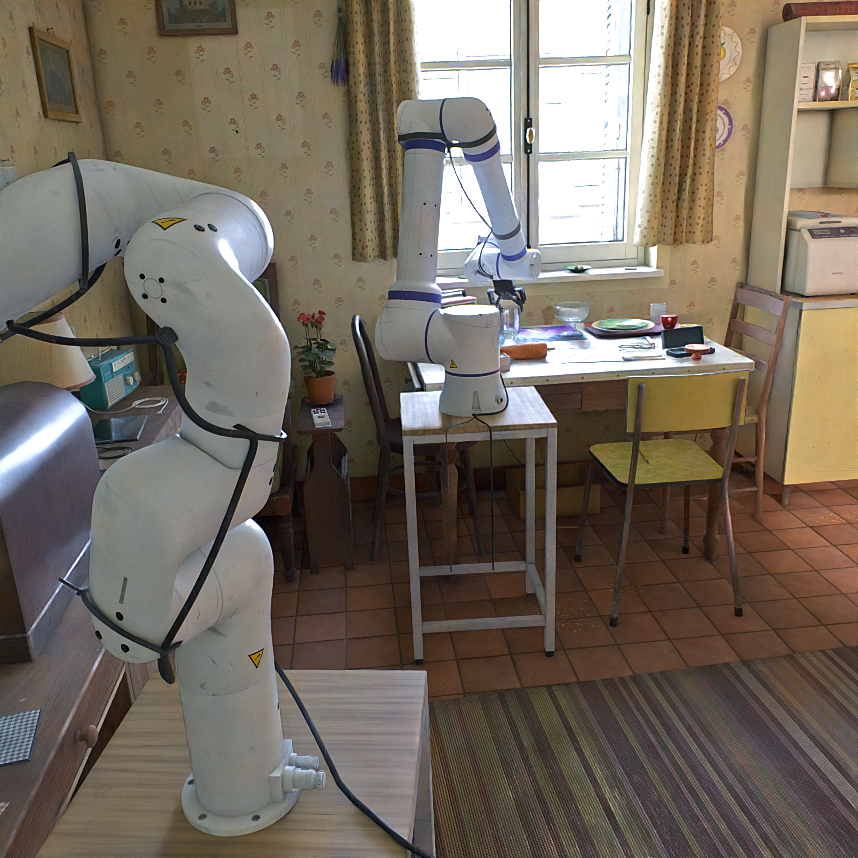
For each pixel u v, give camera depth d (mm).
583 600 2726
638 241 3341
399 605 2744
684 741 2049
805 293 3107
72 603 1334
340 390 3454
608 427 3628
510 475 3471
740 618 2583
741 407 2398
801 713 2131
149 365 3183
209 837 806
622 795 1886
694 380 2341
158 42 2975
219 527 675
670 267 3427
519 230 2557
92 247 636
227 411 652
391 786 862
